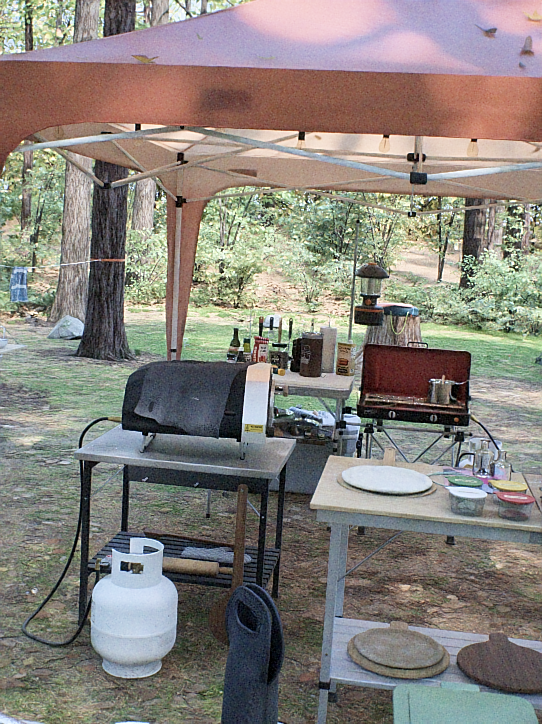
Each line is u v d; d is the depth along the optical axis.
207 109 2.870
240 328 16.377
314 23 3.538
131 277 21.785
